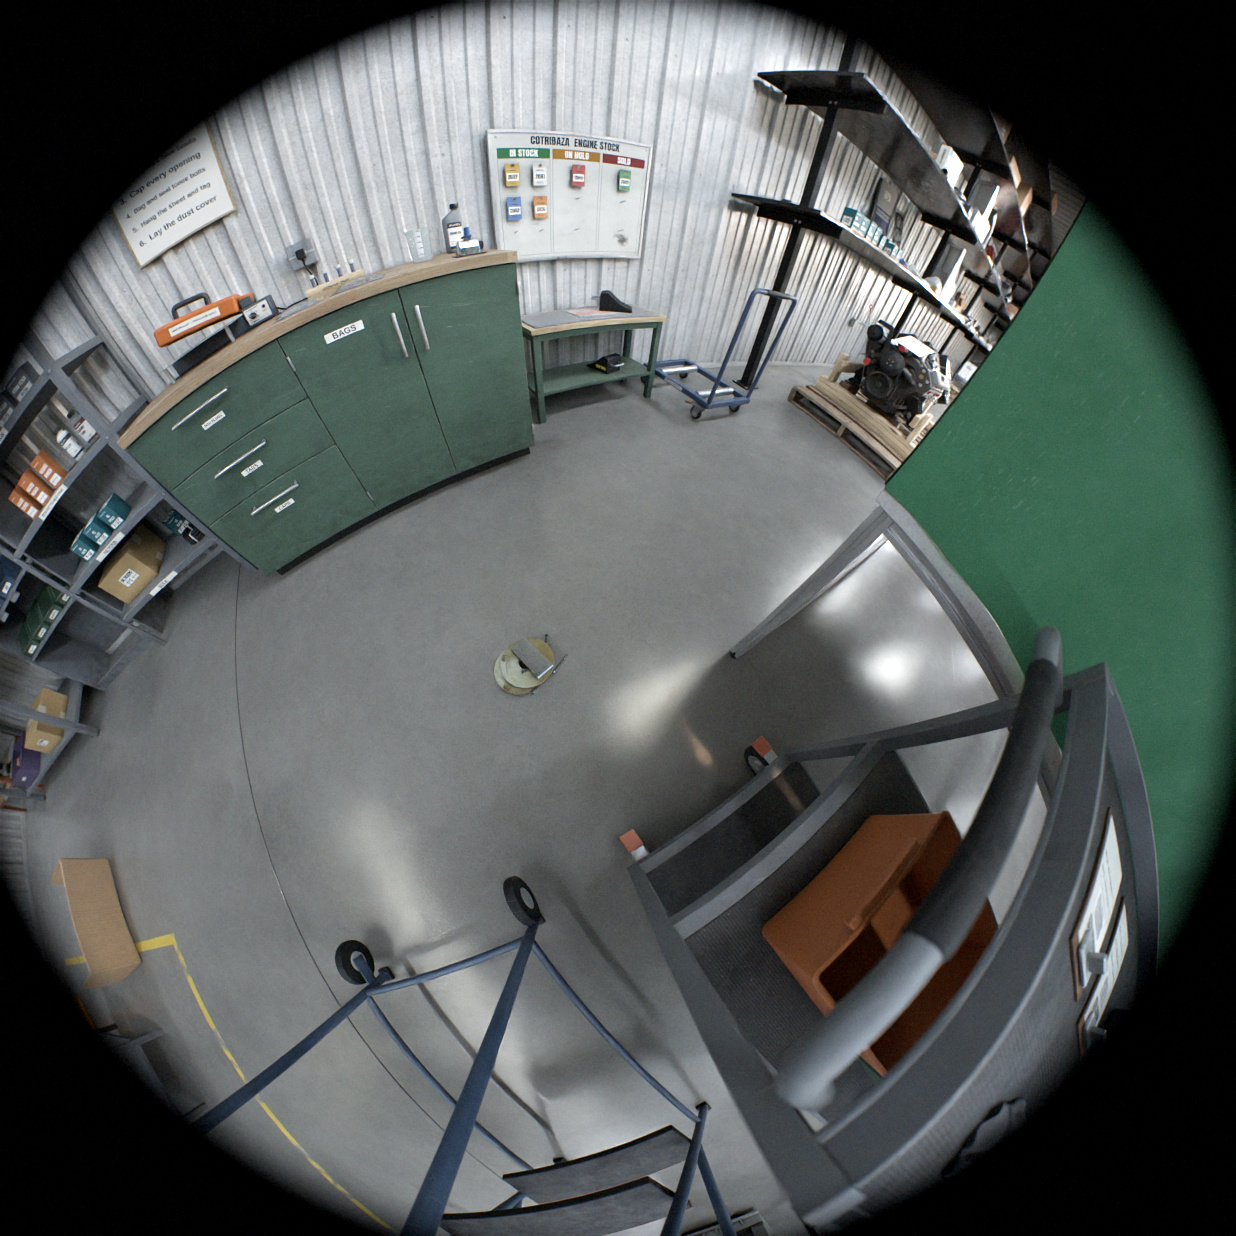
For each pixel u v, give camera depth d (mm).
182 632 937
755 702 1001
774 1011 265
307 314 448
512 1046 501
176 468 466
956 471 271
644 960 662
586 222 861
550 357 1513
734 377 2017
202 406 408
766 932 313
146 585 710
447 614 1070
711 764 915
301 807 749
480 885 733
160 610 930
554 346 1461
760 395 1919
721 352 1971
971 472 253
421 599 1088
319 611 1043
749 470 1490
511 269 650
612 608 1112
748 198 795
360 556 1156
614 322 1195
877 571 1285
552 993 602
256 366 464
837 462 1641
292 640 985
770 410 1826
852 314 1936
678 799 870
